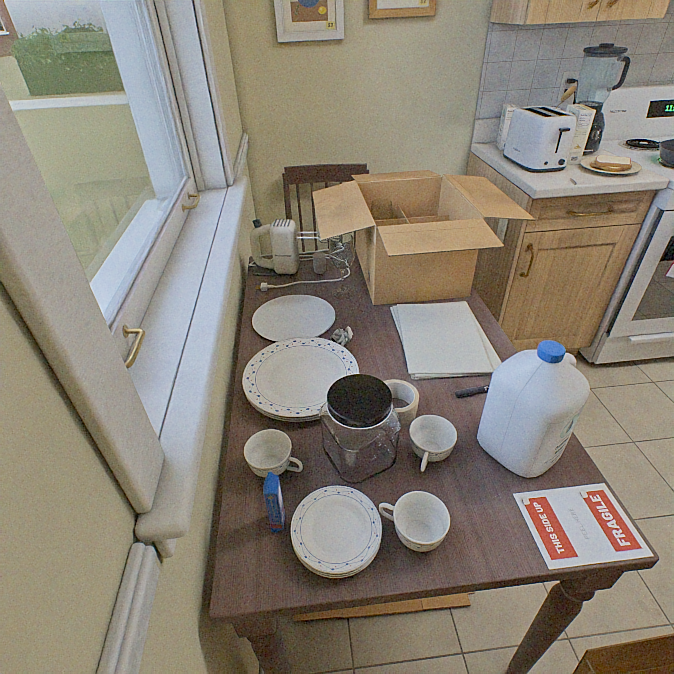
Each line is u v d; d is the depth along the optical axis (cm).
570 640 122.3
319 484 79.8
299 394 95.5
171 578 55.4
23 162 29.9
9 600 27.3
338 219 119.0
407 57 177.9
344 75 179.5
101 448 39.5
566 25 176.1
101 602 38.1
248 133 189.1
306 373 100.8
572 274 179.2
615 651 86.9
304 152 196.3
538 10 145.5
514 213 117.0
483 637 123.6
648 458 168.7
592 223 165.6
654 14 149.6
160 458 50.5
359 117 189.8
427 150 201.4
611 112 191.6
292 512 75.6
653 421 182.9
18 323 30.5
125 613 39.6
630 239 171.7
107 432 38.6
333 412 72.4
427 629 125.6
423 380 100.6
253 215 201.9
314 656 121.4
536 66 184.1
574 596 80.1
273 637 79.9
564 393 68.9
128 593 40.9
